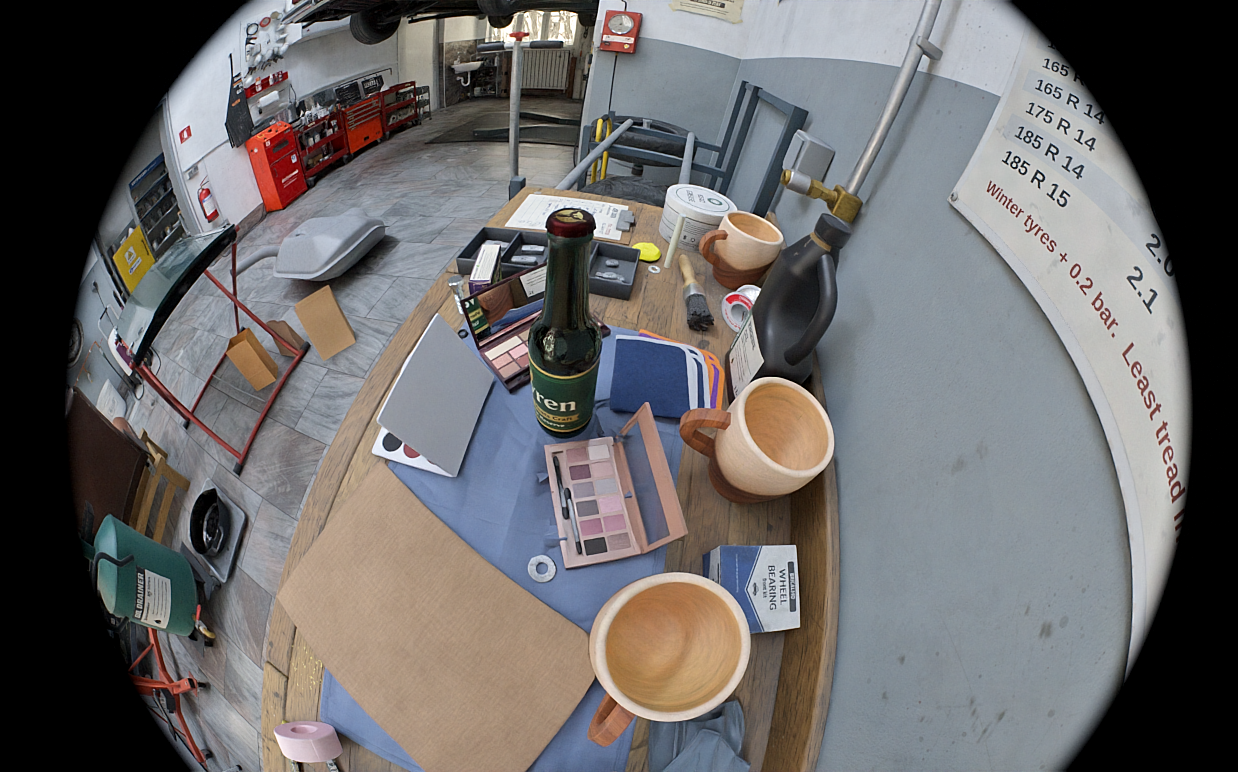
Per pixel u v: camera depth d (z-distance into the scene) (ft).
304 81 4.590
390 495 0.968
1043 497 0.300
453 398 1.055
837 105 1.167
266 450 3.303
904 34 0.466
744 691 0.836
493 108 13.543
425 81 11.473
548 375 0.889
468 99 15.459
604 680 0.545
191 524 2.050
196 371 3.446
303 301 3.502
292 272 4.255
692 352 1.462
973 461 0.508
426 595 0.840
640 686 0.715
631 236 1.936
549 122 11.663
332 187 7.577
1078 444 0.234
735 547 0.942
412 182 7.617
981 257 0.495
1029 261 0.333
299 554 0.791
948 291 0.628
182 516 2.185
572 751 0.680
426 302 1.440
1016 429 0.399
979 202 0.449
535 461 1.134
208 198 3.471
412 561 0.879
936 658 0.418
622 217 1.986
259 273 5.089
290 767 0.306
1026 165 0.254
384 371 1.219
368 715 0.588
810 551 0.973
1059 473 0.272
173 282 1.171
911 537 0.645
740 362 1.297
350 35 4.735
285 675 0.551
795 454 1.107
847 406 1.072
